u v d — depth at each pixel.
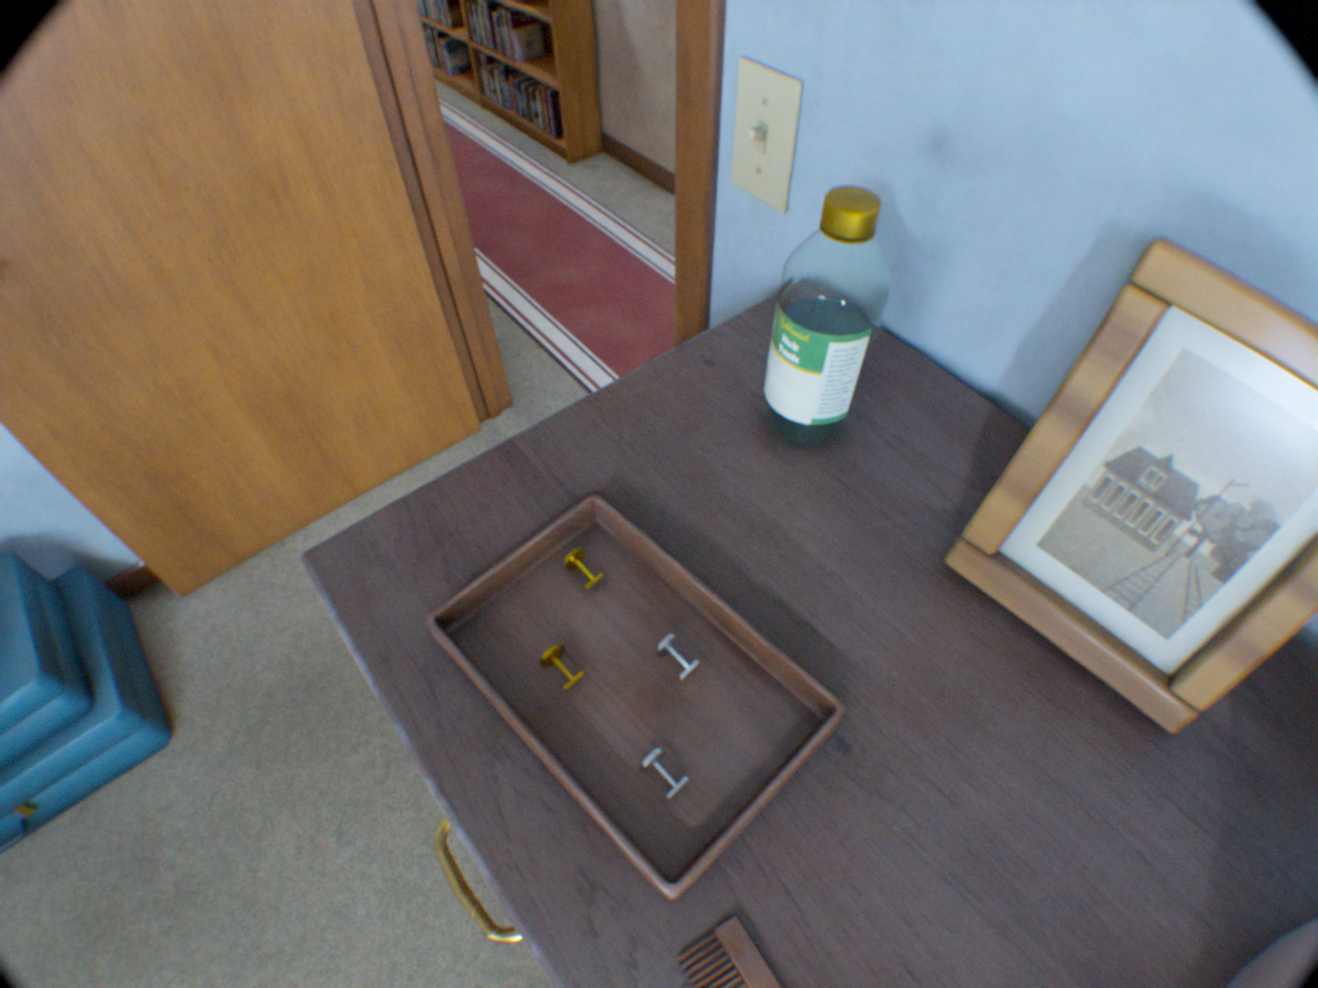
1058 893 0.314
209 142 1.093
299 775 1.450
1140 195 0.357
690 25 0.540
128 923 1.259
